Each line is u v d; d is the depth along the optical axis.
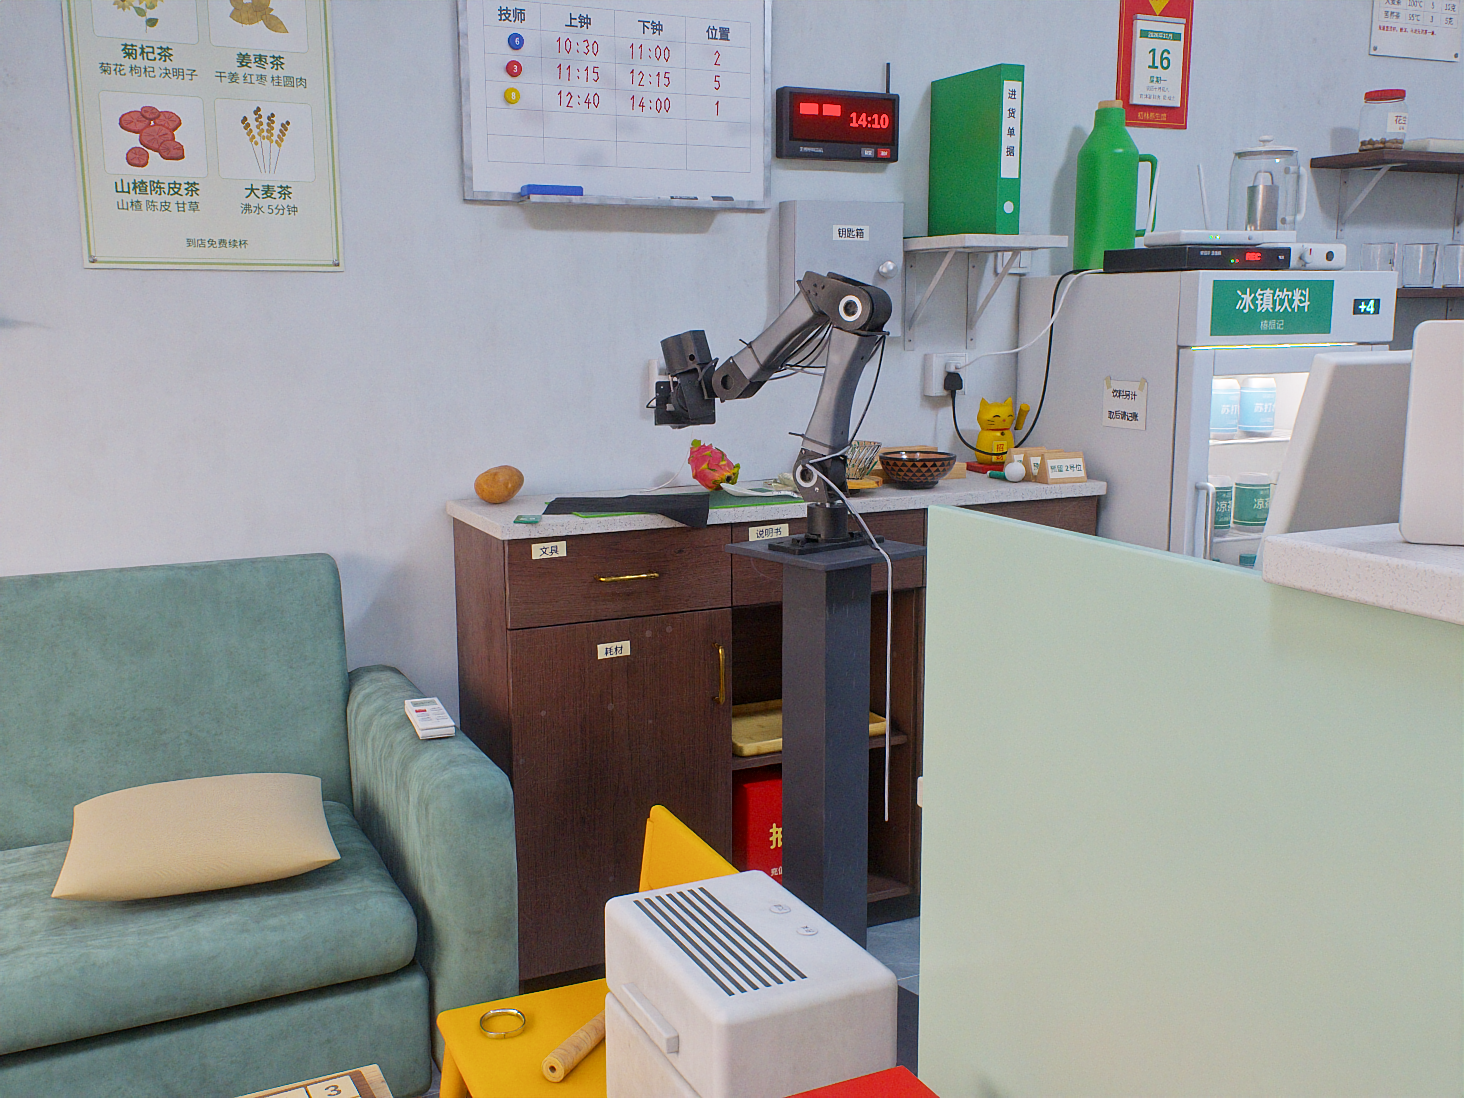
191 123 2.287
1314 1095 0.902
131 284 2.287
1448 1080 0.814
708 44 2.639
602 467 2.681
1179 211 3.193
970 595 1.193
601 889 2.443
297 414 2.426
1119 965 1.059
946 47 2.873
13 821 2.161
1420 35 3.425
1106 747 1.053
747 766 2.570
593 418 2.659
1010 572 1.141
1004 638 1.155
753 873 1.633
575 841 2.409
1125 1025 1.058
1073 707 1.083
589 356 2.638
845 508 2.215
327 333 2.428
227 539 2.406
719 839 2.531
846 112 2.755
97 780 2.211
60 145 2.217
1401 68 3.420
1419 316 3.570
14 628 2.169
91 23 2.208
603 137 2.577
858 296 2.110
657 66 2.603
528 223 2.552
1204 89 3.174
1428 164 3.297
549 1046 1.784
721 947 1.446
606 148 2.583
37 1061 1.738
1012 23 2.933
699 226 2.696
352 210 2.417
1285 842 0.907
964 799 1.223
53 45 2.194
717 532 2.441
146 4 2.236
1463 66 3.507
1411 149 3.292
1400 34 3.396
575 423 2.645
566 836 2.400
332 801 2.359
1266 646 0.908
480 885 1.917
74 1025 1.727
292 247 2.380
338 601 2.377
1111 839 1.056
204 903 1.900
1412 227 3.514
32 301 2.230
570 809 2.396
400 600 2.549
